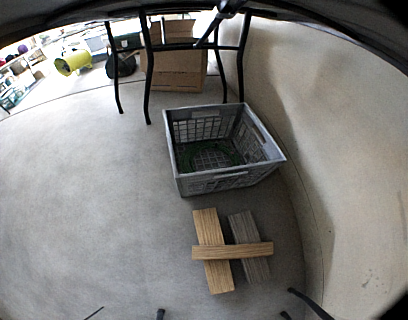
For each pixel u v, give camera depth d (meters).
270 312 0.291
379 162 0.198
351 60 0.185
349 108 0.265
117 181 0.686
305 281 0.362
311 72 0.352
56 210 0.595
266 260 0.433
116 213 0.599
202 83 1.031
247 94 0.881
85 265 0.452
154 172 0.709
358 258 0.188
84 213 0.594
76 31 1.190
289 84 0.488
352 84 0.224
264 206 0.596
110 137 0.845
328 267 0.288
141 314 0.322
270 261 0.455
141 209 0.610
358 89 0.212
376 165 0.208
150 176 0.698
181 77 0.956
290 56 0.408
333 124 0.341
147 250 0.510
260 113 0.786
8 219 0.530
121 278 0.431
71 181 0.688
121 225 0.569
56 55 3.710
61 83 1.472
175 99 1.027
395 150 0.148
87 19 0.177
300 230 0.510
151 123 0.893
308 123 0.452
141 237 0.542
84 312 0.284
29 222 0.541
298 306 0.277
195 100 1.013
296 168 0.560
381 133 0.183
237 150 0.762
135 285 0.416
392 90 0.113
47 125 0.969
